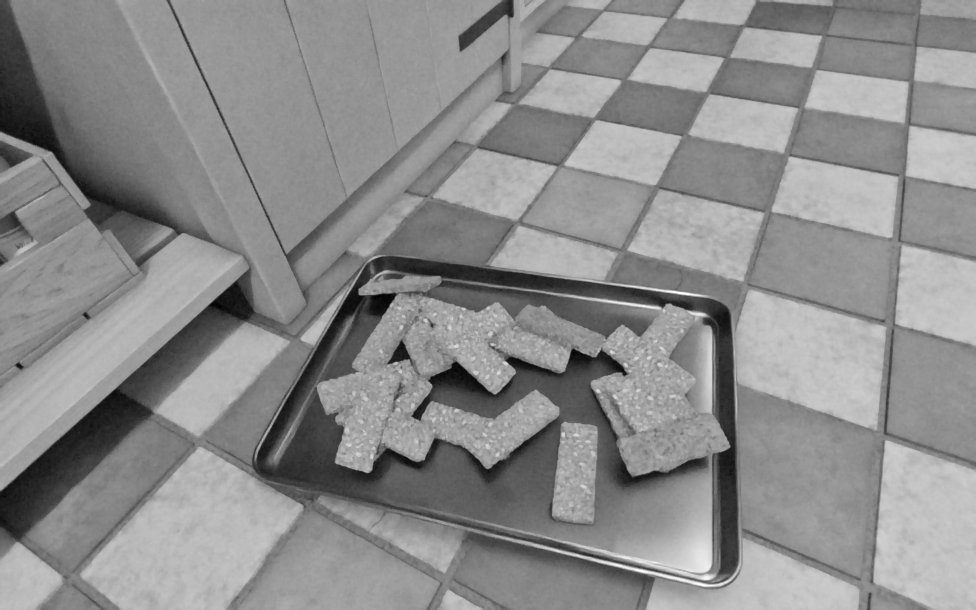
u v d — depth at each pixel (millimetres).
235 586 491
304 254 708
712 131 915
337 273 753
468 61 877
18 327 502
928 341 607
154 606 485
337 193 700
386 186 819
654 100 996
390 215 830
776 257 711
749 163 847
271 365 660
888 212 751
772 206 779
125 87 488
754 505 503
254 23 520
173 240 634
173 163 542
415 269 733
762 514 497
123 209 712
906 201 763
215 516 536
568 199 823
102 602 494
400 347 653
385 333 631
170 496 553
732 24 1183
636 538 488
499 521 509
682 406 551
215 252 613
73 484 571
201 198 565
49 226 496
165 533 528
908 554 466
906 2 1188
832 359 601
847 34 1109
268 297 659
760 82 1009
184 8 458
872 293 659
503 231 786
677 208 789
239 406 620
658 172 851
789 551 478
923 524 482
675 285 691
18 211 472
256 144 566
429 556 495
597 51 1145
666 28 1193
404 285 667
